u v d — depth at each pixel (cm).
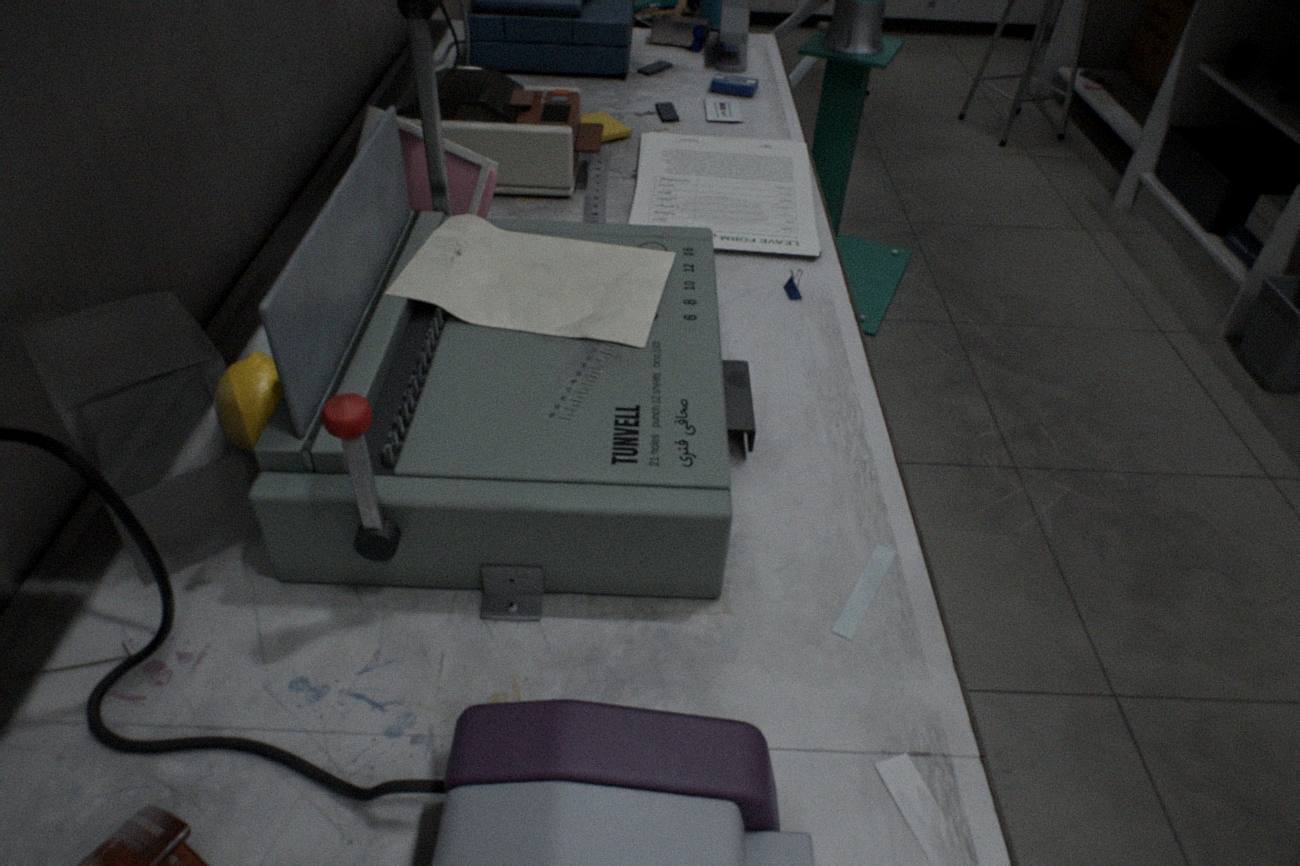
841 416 74.5
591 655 55.5
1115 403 223.7
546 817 38.8
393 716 51.8
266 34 93.0
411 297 67.6
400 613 57.4
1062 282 268.6
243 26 87.8
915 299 258.0
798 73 342.3
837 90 227.5
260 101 92.3
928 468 202.4
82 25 63.2
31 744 49.6
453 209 93.0
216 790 48.0
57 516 62.6
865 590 60.3
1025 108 379.6
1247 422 219.8
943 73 409.7
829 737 51.8
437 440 57.7
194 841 45.9
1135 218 303.5
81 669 53.4
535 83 131.2
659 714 43.4
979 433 212.7
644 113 123.9
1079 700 157.3
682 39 145.2
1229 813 142.4
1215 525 192.0
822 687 54.4
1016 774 146.1
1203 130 286.4
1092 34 375.0
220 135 84.0
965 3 442.2
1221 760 149.3
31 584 58.0
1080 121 370.4
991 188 317.2
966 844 47.3
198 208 80.5
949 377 229.4
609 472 56.0
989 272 271.6
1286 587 179.3
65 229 62.2
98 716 50.5
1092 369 234.6
